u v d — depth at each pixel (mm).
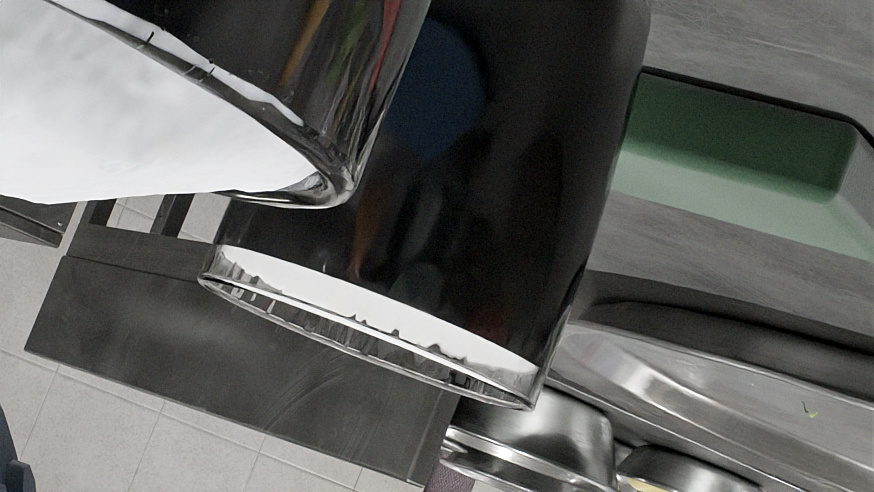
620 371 1297
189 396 2712
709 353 974
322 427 2390
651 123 629
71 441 3797
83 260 3212
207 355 2715
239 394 2596
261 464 3959
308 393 2449
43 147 108
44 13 103
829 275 837
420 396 2239
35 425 3766
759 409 1325
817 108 606
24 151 108
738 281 927
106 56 105
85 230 3267
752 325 1013
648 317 1063
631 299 1096
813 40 545
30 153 108
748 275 904
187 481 3898
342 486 4034
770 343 998
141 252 3046
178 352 2793
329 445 2361
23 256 3738
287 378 2507
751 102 619
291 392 2485
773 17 539
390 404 2284
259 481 3960
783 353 990
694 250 895
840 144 602
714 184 630
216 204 3888
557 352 1239
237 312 2690
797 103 609
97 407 3814
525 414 2275
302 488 3999
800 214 625
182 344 2792
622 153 637
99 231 3216
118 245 3130
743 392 1274
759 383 1208
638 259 969
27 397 3757
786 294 914
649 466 2475
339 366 2412
